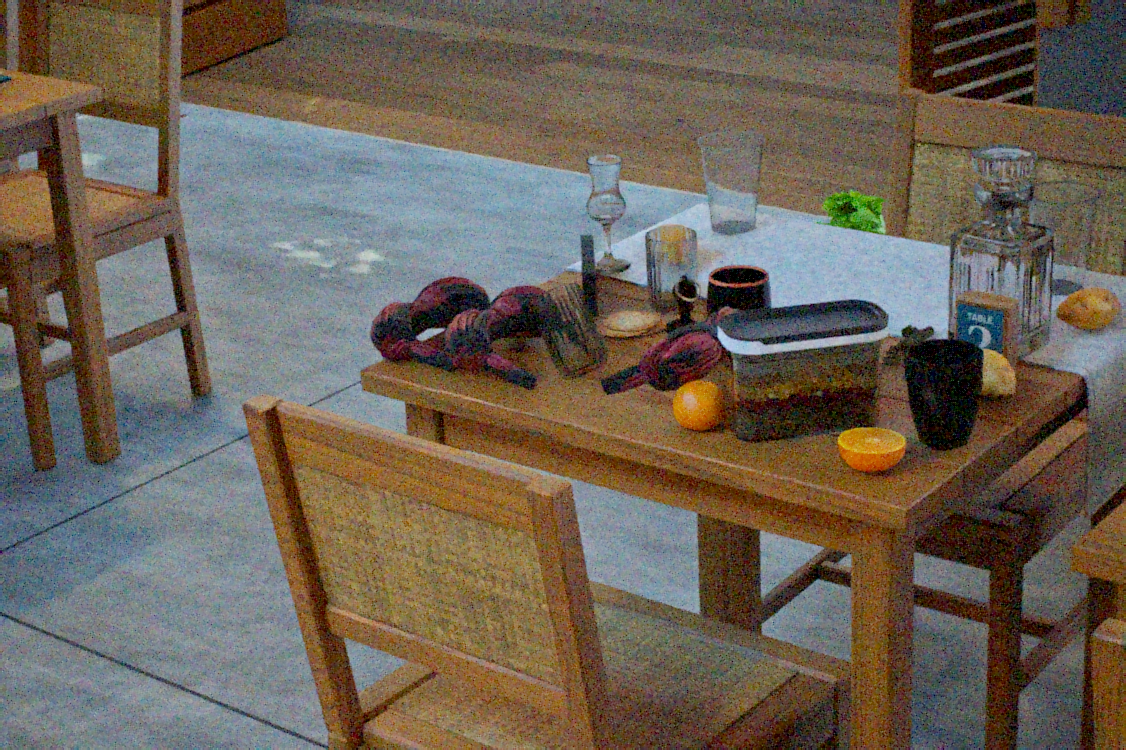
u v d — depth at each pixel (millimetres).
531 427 2498
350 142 6392
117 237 4302
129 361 4805
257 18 7521
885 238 2998
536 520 2035
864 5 7762
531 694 2199
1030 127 3153
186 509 4072
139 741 3304
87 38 4486
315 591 2347
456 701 2490
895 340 2652
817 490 2276
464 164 6122
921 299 2769
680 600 3645
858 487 2267
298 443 2241
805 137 6215
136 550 3919
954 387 2298
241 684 3451
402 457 2142
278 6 7620
